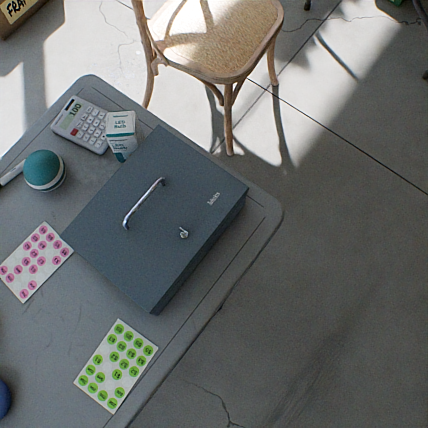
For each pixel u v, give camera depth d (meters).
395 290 1.534
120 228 0.778
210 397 1.438
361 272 1.561
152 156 0.824
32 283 0.840
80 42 1.961
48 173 0.836
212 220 0.777
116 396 0.766
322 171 1.700
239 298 1.547
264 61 1.885
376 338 1.481
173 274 0.747
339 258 1.582
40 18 2.023
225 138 1.661
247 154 1.736
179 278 0.763
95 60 1.921
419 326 1.487
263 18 1.373
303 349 1.480
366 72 1.850
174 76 1.875
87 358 0.791
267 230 0.862
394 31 1.923
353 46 1.899
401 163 1.700
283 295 1.545
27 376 0.783
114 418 0.755
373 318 1.504
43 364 0.790
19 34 1.996
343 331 1.494
